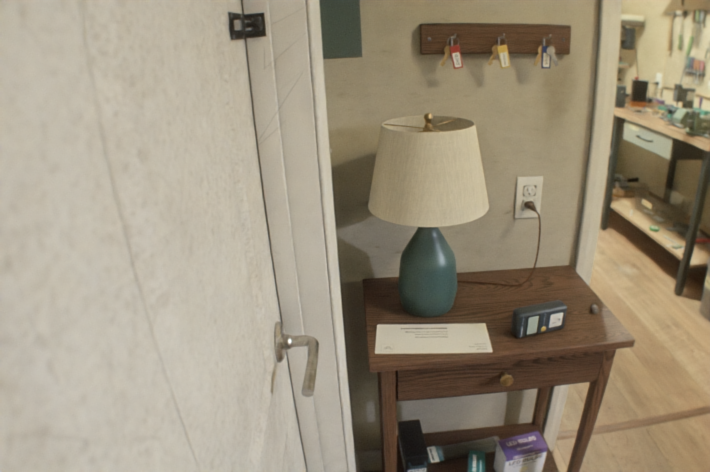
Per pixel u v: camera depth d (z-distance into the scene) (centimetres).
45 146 19.1
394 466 113.1
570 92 111.8
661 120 263.5
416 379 100.9
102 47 25.2
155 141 32.3
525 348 97.6
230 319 49.8
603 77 108.8
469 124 100.5
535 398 152.5
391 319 110.6
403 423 141.9
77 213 21.7
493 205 123.6
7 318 16.5
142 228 30.4
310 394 65.5
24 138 17.5
